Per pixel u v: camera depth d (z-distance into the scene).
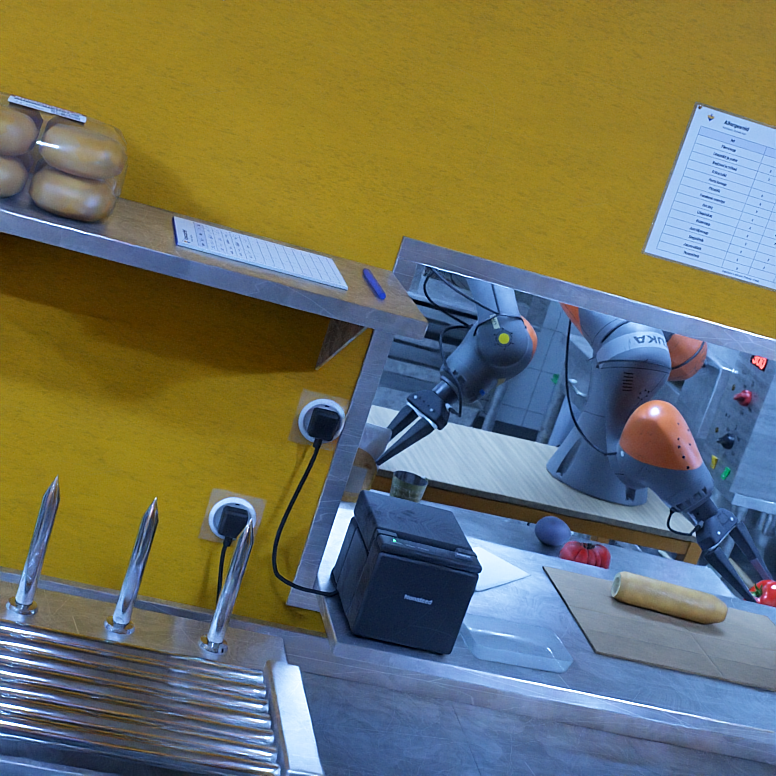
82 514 2.050
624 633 2.281
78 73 1.869
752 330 2.134
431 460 3.216
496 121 1.977
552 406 5.276
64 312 1.959
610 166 2.023
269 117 1.926
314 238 1.985
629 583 2.381
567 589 2.387
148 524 1.808
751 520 5.135
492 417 6.186
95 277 1.952
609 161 2.021
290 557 2.122
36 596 1.864
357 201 1.979
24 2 1.833
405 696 2.186
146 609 2.088
